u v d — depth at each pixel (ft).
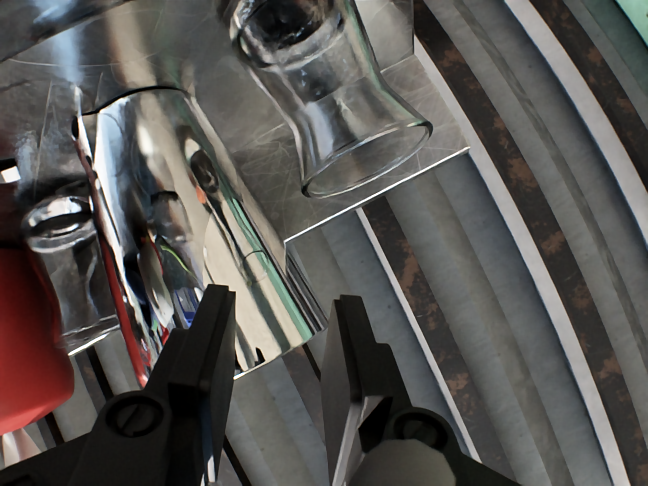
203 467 0.227
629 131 0.927
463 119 1.128
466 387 0.993
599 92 0.961
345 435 0.226
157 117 0.562
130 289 0.497
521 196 0.990
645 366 0.925
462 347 1.045
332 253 1.233
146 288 0.487
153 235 0.499
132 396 0.195
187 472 0.196
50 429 1.306
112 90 0.541
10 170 0.554
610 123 1.008
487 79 1.069
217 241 0.514
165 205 0.511
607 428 0.973
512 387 1.009
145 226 0.503
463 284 1.056
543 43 1.095
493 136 1.015
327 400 0.304
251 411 1.193
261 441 1.169
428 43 1.066
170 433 0.181
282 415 1.239
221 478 1.129
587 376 1.003
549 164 1.019
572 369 1.043
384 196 1.071
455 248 1.092
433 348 1.019
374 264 1.204
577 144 1.084
